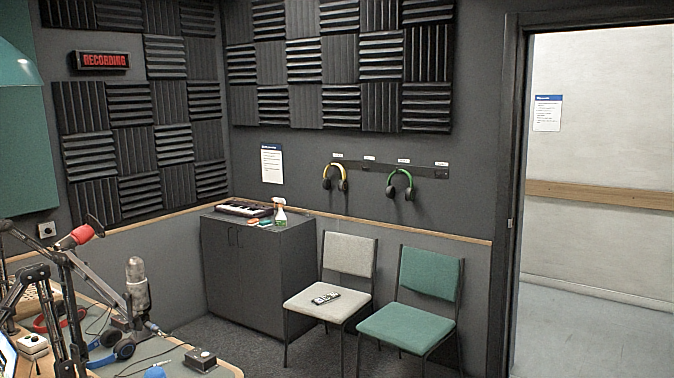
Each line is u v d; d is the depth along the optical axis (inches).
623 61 137.08
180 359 72.53
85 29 110.00
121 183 120.59
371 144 118.63
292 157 134.97
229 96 145.28
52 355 70.90
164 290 134.93
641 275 144.94
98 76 113.61
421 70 105.27
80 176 111.64
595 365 117.04
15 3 95.98
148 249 129.28
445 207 110.10
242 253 130.67
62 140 107.55
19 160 99.63
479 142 102.45
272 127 137.26
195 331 137.92
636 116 137.81
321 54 121.13
